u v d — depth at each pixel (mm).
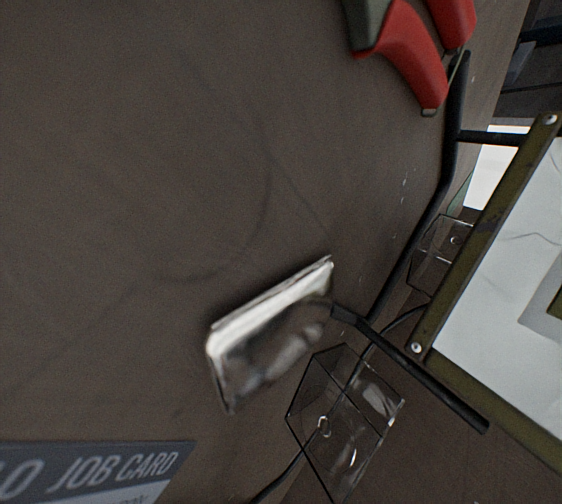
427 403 337
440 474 299
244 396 109
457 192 335
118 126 52
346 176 122
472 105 220
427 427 326
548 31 441
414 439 327
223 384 95
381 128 127
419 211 242
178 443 114
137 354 79
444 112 179
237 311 91
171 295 79
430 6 106
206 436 132
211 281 88
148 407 92
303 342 128
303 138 91
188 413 112
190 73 57
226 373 92
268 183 88
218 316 99
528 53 440
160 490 120
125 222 60
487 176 771
